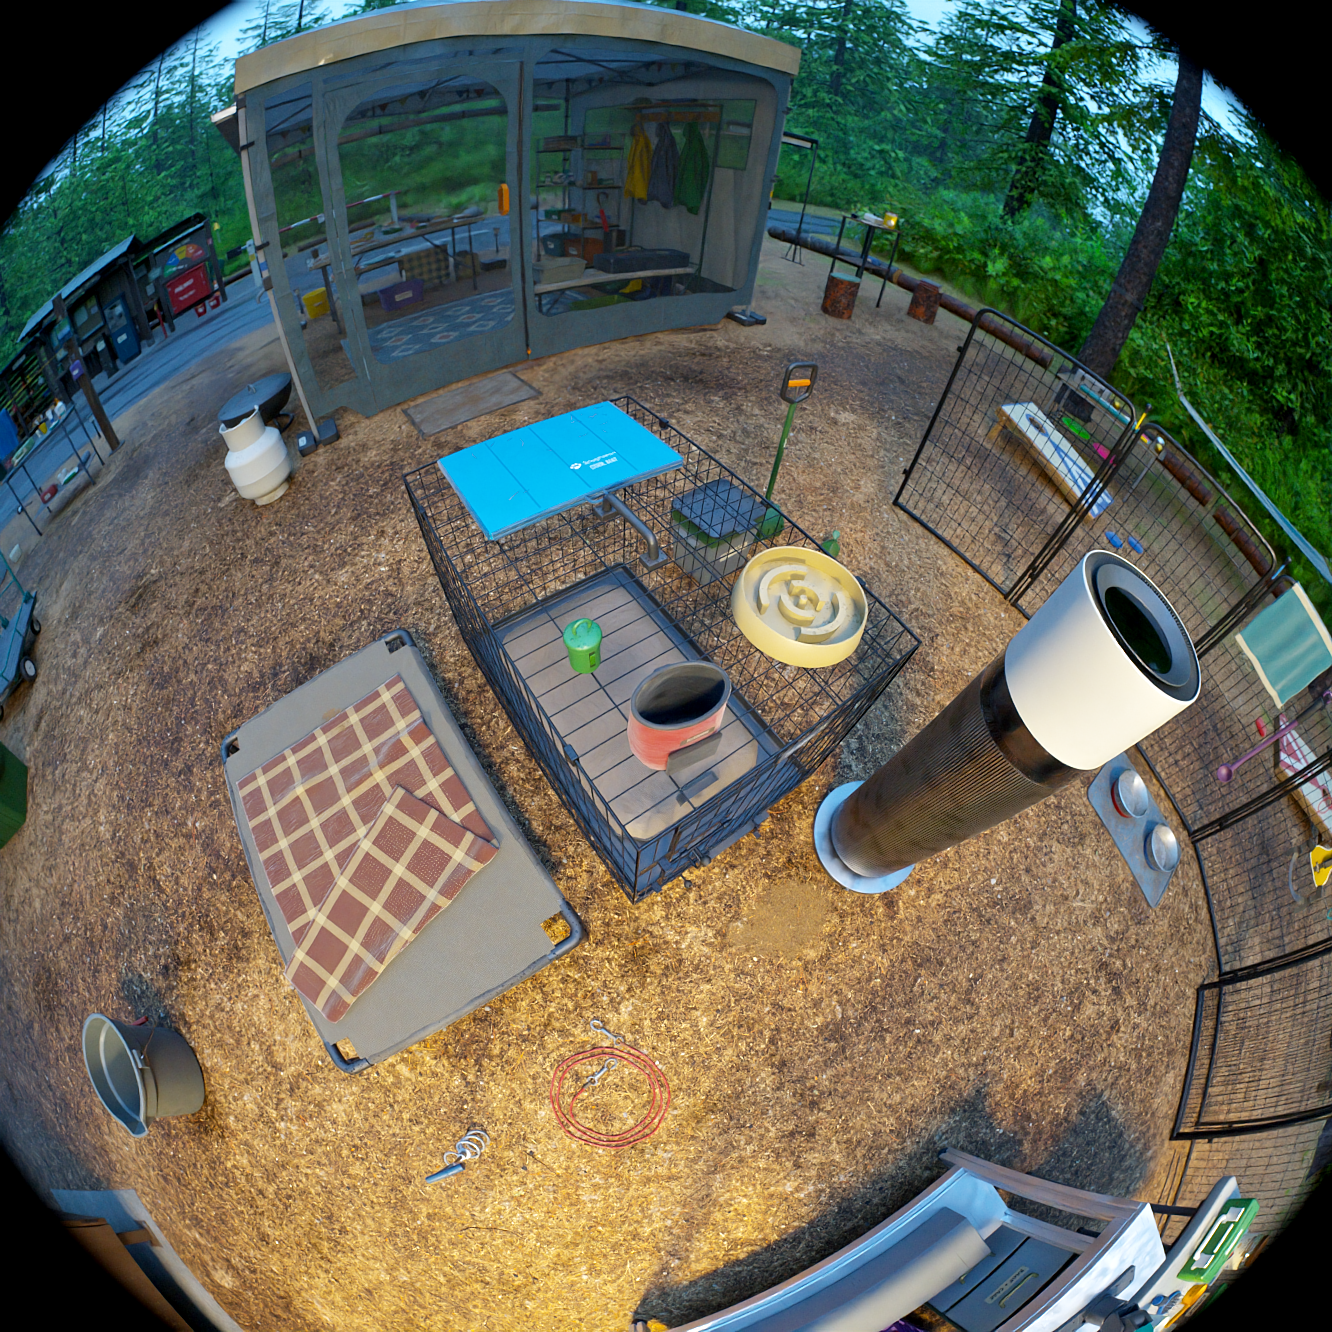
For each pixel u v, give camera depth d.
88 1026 0.430
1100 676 0.451
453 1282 0.530
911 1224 0.609
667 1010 1.025
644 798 1.230
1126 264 1.982
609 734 1.317
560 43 0.864
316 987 0.773
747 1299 0.531
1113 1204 0.273
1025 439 2.383
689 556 1.620
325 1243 0.497
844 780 1.360
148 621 1.403
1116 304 2.322
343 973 0.809
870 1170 0.804
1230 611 0.964
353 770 1.049
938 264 5.423
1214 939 1.071
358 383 1.938
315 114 0.647
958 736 0.726
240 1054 0.762
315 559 1.619
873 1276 0.495
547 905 0.952
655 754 0.597
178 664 1.326
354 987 0.785
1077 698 0.491
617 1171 0.798
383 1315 0.377
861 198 11.177
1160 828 1.281
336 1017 0.743
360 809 1.005
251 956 0.920
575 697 1.362
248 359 2.861
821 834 1.251
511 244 1.816
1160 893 1.190
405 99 0.832
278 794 0.988
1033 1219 0.494
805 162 10.243
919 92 9.793
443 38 0.598
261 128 0.534
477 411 2.169
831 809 1.288
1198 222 1.907
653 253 2.477
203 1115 0.606
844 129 10.379
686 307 2.748
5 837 0.701
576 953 1.076
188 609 1.455
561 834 1.221
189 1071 0.633
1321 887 0.563
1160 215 1.319
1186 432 3.210
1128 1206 0.240
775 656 0.754
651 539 0.806
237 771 0.993
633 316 2.614
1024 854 1.270
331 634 1.455
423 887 0.936
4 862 0.664
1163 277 3.027
